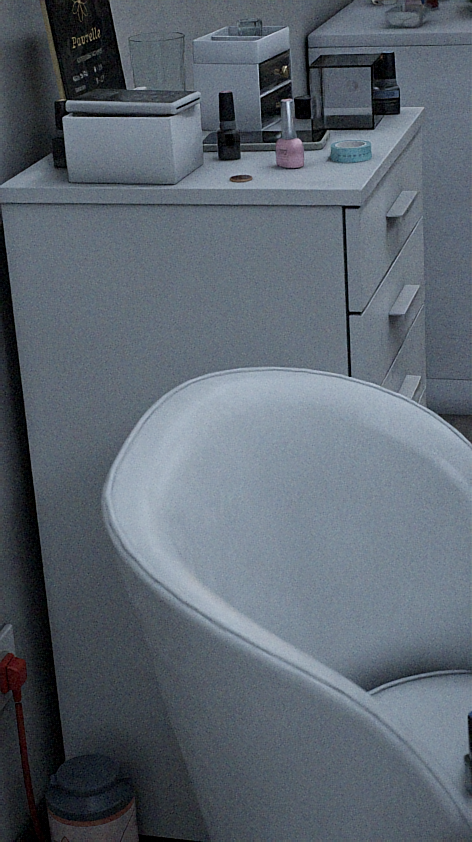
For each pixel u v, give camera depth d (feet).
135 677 6.592
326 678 3.759
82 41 6.318
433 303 11.271
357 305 5.758
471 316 11.236
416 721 4.958
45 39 6.564
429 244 11.122
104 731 6.732
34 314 6.097
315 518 5.095
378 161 5.941
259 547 4.793
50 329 6.104
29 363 6.180
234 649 3.786
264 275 5.805
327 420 5.086
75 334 6.085
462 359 11.368
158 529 4.122
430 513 5.151
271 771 3.919
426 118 10.808
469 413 11.508
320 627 5.124
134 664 6.569
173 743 6.665
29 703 6.698
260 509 4.856
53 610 6.573
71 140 5.851
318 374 5.182
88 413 6.195
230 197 5.715
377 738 3.782
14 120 6.300
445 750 4.791
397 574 5.221
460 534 5.145
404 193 6.390
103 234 5.905
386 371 6.271
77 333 6.081
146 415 4.550
